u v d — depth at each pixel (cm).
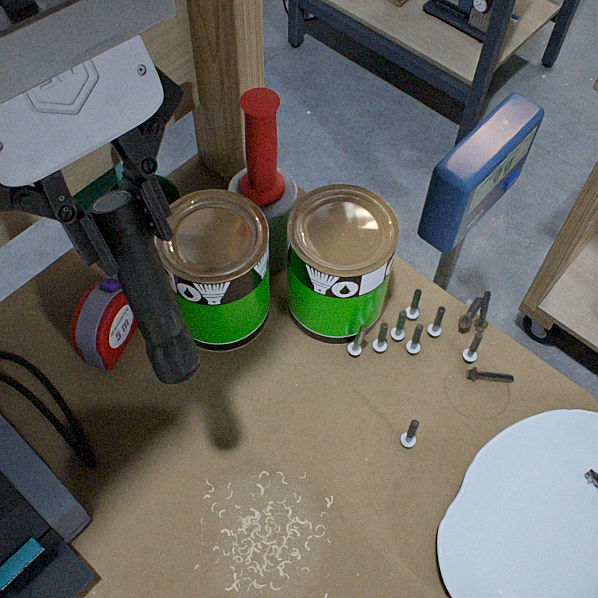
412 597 60.6
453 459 67.5
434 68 205.9
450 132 220.0
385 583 61.2
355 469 66.7
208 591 60.4
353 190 68.9
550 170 212.3
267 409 69.8
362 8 217.8
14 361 71.5
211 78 73.7
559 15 222.9
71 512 58.5
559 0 259.3
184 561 61.7
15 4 25.3
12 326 74.2
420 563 62.2
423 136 218.8
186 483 65.5
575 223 140.3
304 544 62.8
